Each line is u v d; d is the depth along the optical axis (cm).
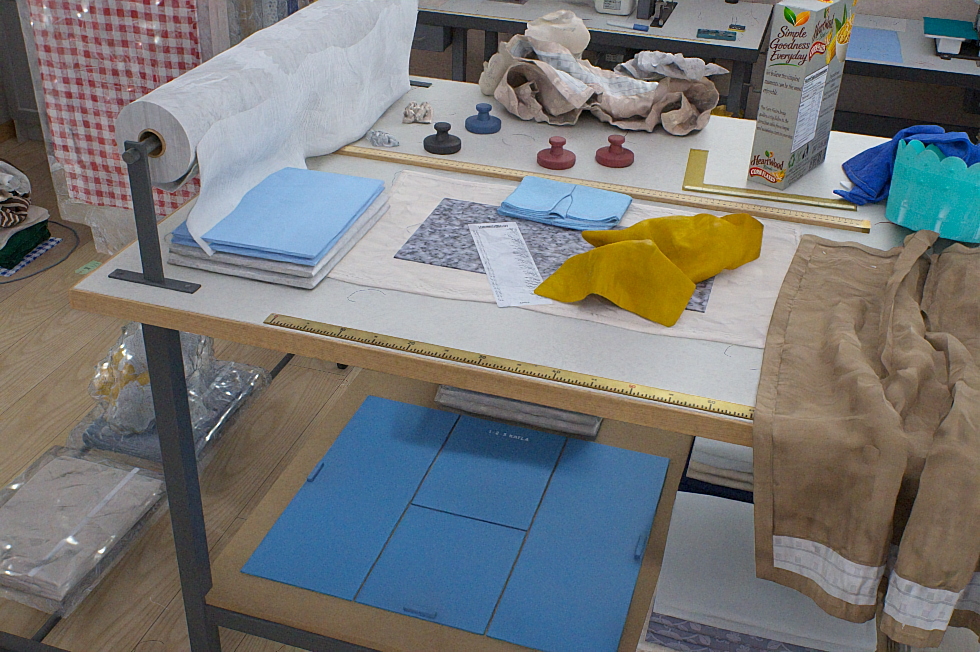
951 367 137.3
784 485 133.9
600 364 142.9
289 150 183.6
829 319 151.6
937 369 139.5
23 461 264.4
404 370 144.4
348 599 192.5
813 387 139.4
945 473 123.7
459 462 226.7
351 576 197.2
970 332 152.6
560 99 214.9
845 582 130.1
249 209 166.9
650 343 147.8
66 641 216.3
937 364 140.3
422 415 240.7
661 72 209.3
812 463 130.7
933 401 135.6
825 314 154.9
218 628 200.3
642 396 136.5
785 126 188.6
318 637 187.7
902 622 125.3
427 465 225.5
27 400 286.2
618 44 329.2
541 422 237.3
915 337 141.2
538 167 199.7
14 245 344.2
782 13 181.1
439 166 197.1
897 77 309.6
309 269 156.0
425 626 188.1
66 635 217.6
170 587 229.8
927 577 124.0
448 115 221.8
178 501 180.8
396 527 209.6
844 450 129.2
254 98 164.8
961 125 366.4
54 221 376.5
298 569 198.3
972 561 124.0
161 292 155.7
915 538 125.0
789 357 144.7
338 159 200.0
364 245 170.1
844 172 202.2
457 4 350.6
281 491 217.7
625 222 180.4
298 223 163.0
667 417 135.4
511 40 215.1
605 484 222.0
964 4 348.2
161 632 219.0
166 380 168.0
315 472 220.7
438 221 177.8
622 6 342.1
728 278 164.5
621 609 192.3
